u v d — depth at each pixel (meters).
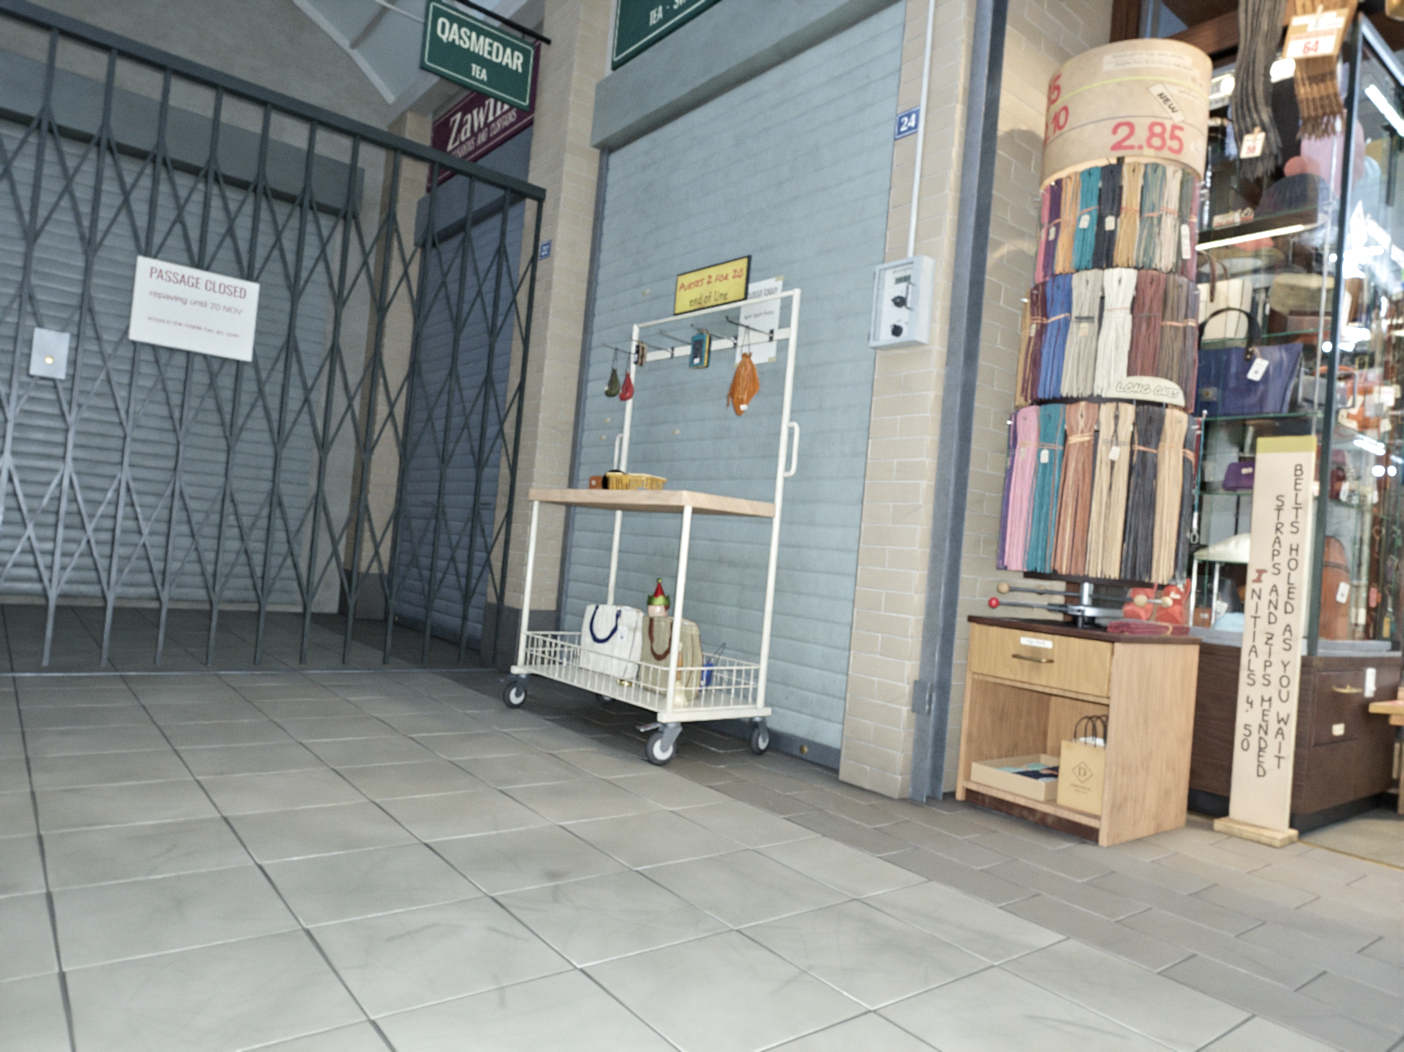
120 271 5.222
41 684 2.973
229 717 2.749
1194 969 1.544
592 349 4.186
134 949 1.279
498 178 4.092
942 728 2.556
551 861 1.778
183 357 5.435
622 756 2.713
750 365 2.893
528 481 4.123
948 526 2.595
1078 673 2.303
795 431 2.874
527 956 1.369
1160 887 1.960
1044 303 2.498
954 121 2.559
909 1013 1.299
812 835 2.103
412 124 5.910
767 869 1.845
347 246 3.711
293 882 1.561
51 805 1.834
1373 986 1.543
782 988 1.339
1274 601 2.484
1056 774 2.597
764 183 3.318
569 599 4.137
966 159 2.574
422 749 2.576
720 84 3.542
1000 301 2.723
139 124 5.110
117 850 1.632
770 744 3.011
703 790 2.411
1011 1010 1.337
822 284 3.034
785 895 1.711
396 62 5.851
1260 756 2.477
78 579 5.150
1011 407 2.778
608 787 2.355
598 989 1.286
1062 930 1.664
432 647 4.774
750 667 2.882
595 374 4.131
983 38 2.565
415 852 1.760
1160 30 3.161
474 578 4.941
